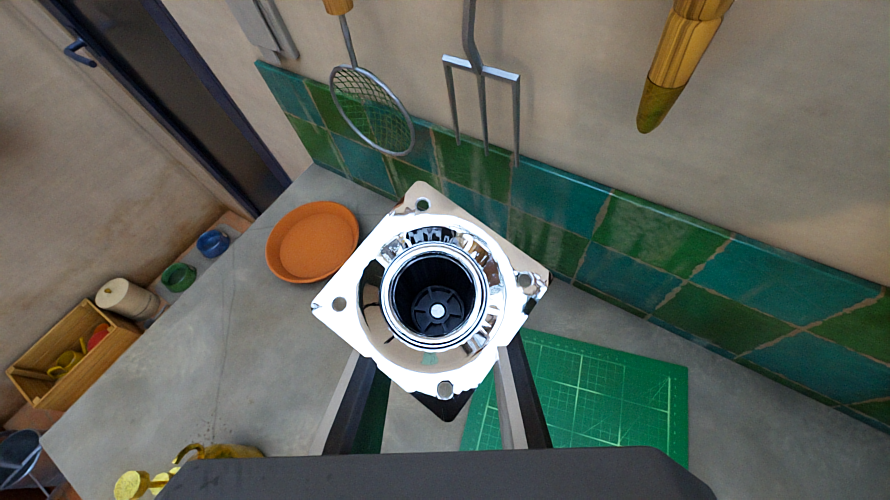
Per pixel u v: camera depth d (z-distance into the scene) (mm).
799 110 213
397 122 428
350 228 589
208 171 1402
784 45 194
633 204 328
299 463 70
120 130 1338
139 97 1085
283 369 495
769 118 224
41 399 1277
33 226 1250
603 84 265
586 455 67
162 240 1633
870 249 253
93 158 1308
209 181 1506
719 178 273
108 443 474
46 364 1445
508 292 121
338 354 497
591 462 66
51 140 1197
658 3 210
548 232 435
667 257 357
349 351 497
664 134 270
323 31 387
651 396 426
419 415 448
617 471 65
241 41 495
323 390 476
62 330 1441
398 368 115
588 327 476
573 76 273
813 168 233
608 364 449
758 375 427
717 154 260
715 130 247
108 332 1446
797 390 411
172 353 525
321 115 516
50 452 477
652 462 66
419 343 120
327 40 395
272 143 741
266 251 565
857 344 313
